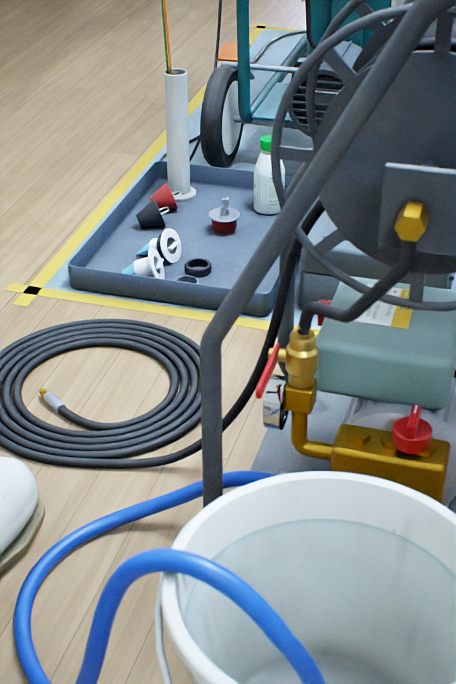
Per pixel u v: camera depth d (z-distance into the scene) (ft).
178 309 5.596
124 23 9.835
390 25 3.642
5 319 5.526
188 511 4.294
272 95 7.152
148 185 6.768
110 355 5.241
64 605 3.878
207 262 5.907
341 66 3.229
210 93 6.683
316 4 6.751
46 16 10.029
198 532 2.938
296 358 3.587
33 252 6.134
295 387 3.667
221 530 3.030
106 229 6.179
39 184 6.908
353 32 3.159
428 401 3.796
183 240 6.221
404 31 2.798
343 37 3.174
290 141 7.483
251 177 6.725
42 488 4.416
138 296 5.670
